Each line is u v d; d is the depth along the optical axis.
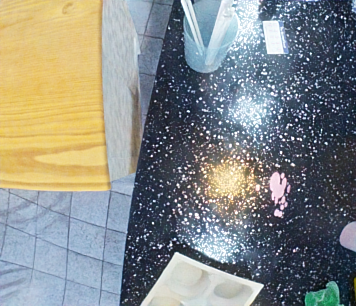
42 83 0.487
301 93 0.664
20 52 0.496
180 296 0.479
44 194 1.223
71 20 0.523
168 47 0.658
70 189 0.448
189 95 0.636
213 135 0.620
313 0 0.734
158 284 0.483
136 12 1.511
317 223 0.591
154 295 0.475
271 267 0.555
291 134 0.638
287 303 0.529
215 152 0.612
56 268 1.119
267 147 0.625
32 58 0.496
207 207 0.581
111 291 1.127
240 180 0.602
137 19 1.501
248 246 0.566
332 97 0.670
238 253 0.560
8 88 0.475
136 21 1.498
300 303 0.531
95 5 0.536
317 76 0.679
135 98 1.101
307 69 0.681
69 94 0.489
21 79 0.483
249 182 0.603
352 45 0.714
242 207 0.588
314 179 0.617
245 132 0.629
